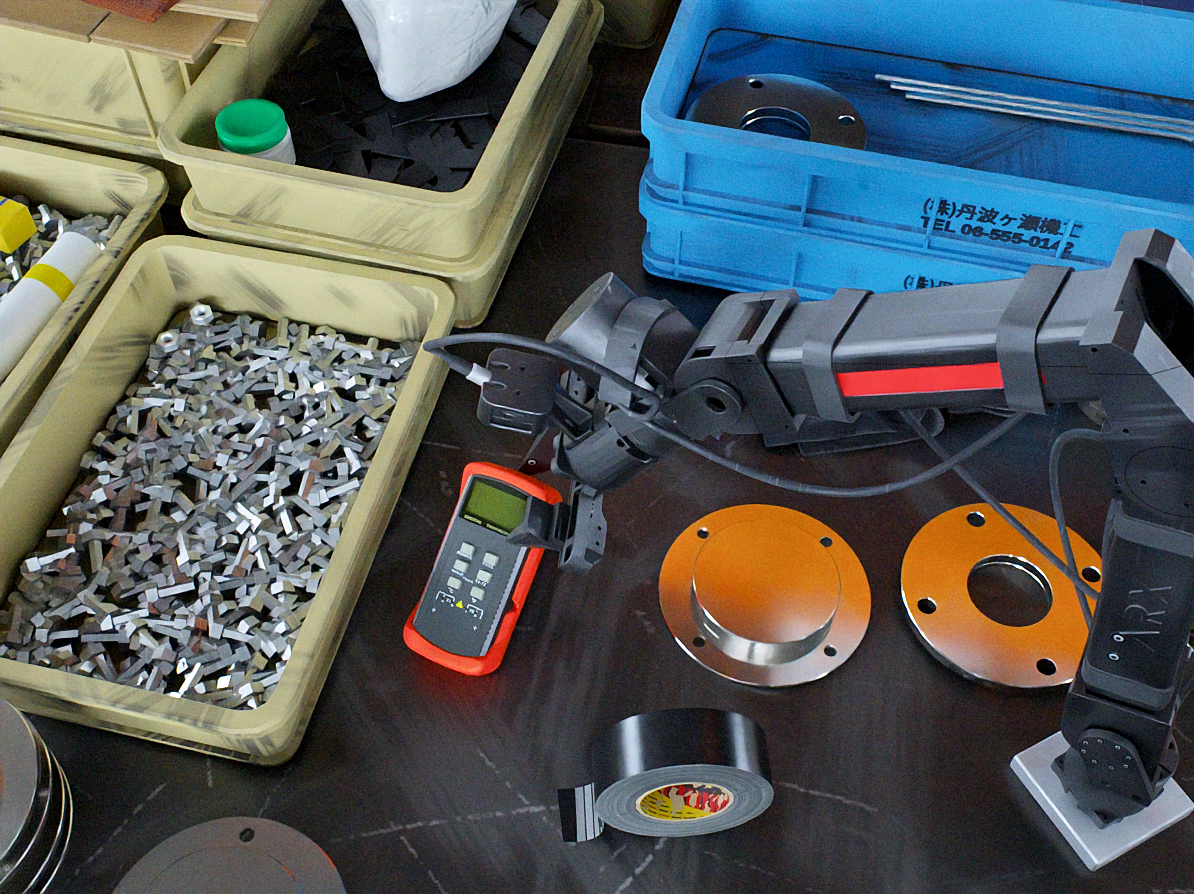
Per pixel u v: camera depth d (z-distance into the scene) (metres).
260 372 1.140
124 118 1.233
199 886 0.846
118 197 1.241
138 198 1.234
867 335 0.697
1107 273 0.634
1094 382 0.610
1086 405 1.118
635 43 1.458
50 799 0.855
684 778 0.835
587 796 0.926
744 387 0.754
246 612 0.997
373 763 0.946
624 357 0.795
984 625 0.993
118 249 1.150
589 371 0.814
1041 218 1.074
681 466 1.110
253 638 0.978
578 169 1.346
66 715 0.957
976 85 1.264
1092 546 1.058
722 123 1.201
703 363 0.756
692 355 0.765
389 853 0.905
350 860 0.902
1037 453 1.117
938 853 0.903
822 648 0.995
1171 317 0.661
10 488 1.000
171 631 0.983
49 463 1.045
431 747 0.953
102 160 1.223
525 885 0.891
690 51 1.218
